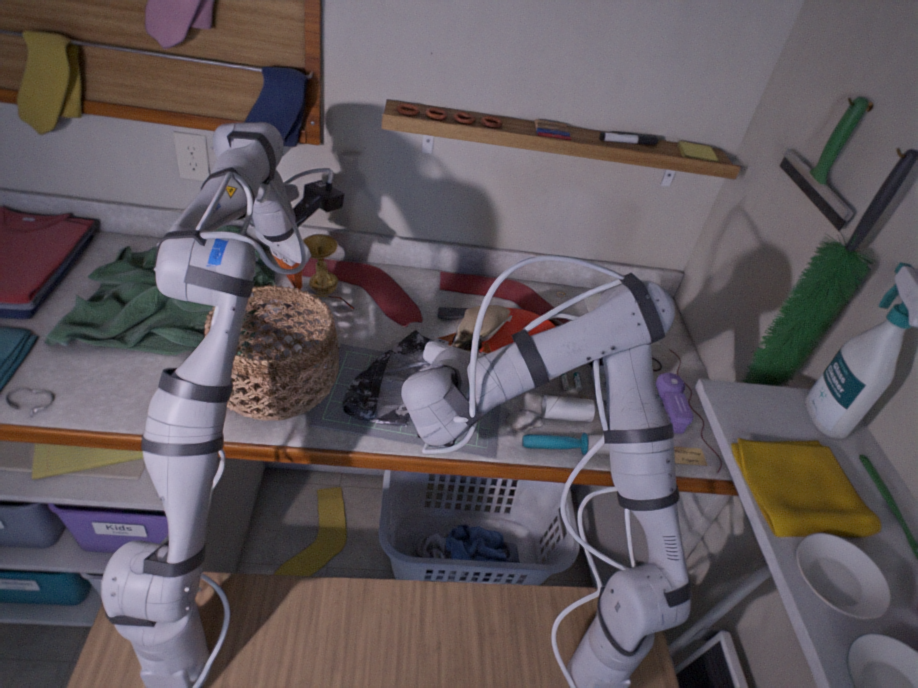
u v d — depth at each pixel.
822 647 0.701
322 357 1.125
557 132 1.367
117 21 1.254
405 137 1.443
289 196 1.180
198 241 0.761
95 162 1.459
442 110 1.357
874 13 1.075
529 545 2.117
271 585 1.150
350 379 1.308
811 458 0.905
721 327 1.479
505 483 2.287
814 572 0.764
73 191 1.504
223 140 0.988
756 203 1.383
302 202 1.214
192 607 0.905
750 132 1.437
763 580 1.186
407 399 0.848
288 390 1.099
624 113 1.422
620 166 1.506
